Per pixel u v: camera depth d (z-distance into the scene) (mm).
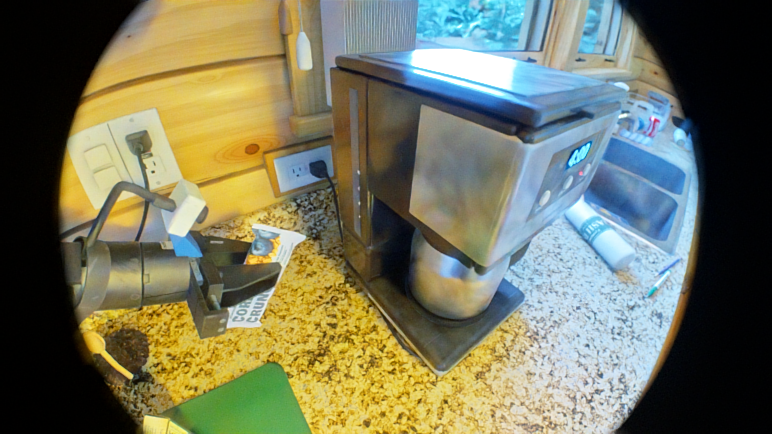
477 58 300
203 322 202
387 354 400
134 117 324
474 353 401
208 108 387
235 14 344
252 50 393
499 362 389
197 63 360
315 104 459
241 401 335
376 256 420
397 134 253
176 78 353
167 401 325
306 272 521
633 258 505
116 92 313
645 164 1081
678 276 506
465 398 350
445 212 235
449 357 357
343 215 426
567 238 609
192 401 328
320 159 535
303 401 344
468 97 180
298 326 432
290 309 456
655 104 1568
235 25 353
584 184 296
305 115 460
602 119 225
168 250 225
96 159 312
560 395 346
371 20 342
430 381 369
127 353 353
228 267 265
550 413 328
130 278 194
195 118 382
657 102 1500
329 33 379
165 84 347
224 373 366
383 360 393
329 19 366
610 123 248
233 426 310
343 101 310
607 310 454
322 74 440
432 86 201
